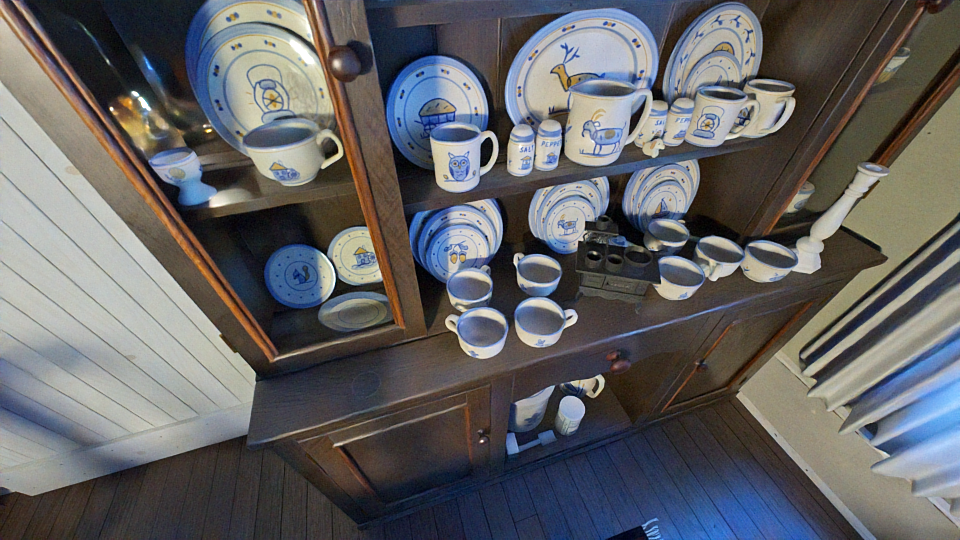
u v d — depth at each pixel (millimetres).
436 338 760
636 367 1212
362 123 439
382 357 730
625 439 1360
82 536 1183
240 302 565
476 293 836
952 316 791
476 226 839
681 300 819
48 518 1222
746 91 727
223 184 538
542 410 1231
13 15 297
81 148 374
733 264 805
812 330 1169
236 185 535
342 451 760
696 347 975
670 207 962
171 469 1324
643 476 1268
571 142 674
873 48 601
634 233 997
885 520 1075
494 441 999
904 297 880
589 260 740
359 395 672
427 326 784
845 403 1063
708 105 685
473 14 455
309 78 542
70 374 986
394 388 680
